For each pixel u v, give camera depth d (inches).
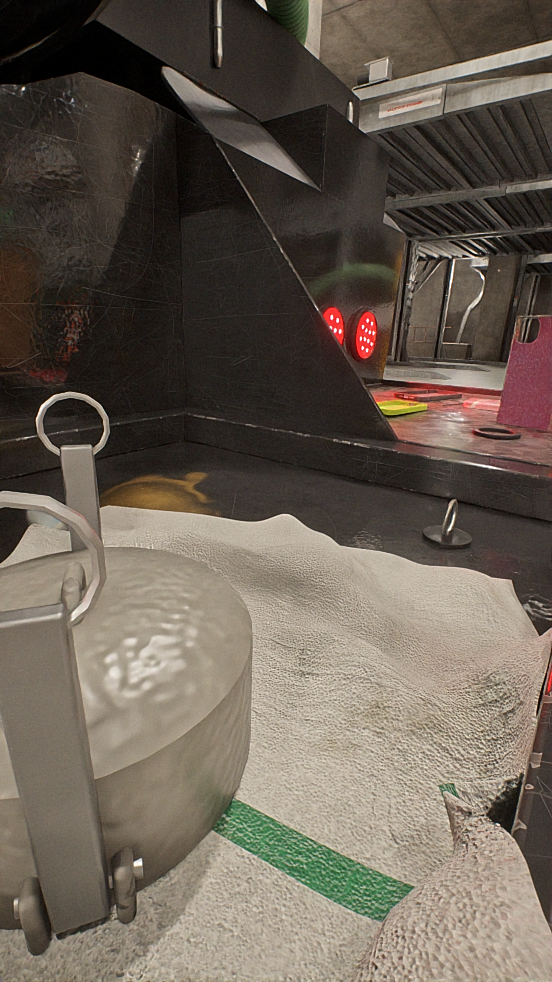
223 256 27.03
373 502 20.12
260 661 10.03
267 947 5.31
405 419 30.38
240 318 27.44
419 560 15.01
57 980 5.05
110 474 22.74
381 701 8.14
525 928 3.36
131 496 19.79
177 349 30.48
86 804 4.55
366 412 24.14
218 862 6.24
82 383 25.56
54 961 5.20
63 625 3.83
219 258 27.24
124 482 21.63
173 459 25.74
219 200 26.20
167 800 5.66
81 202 23.30
